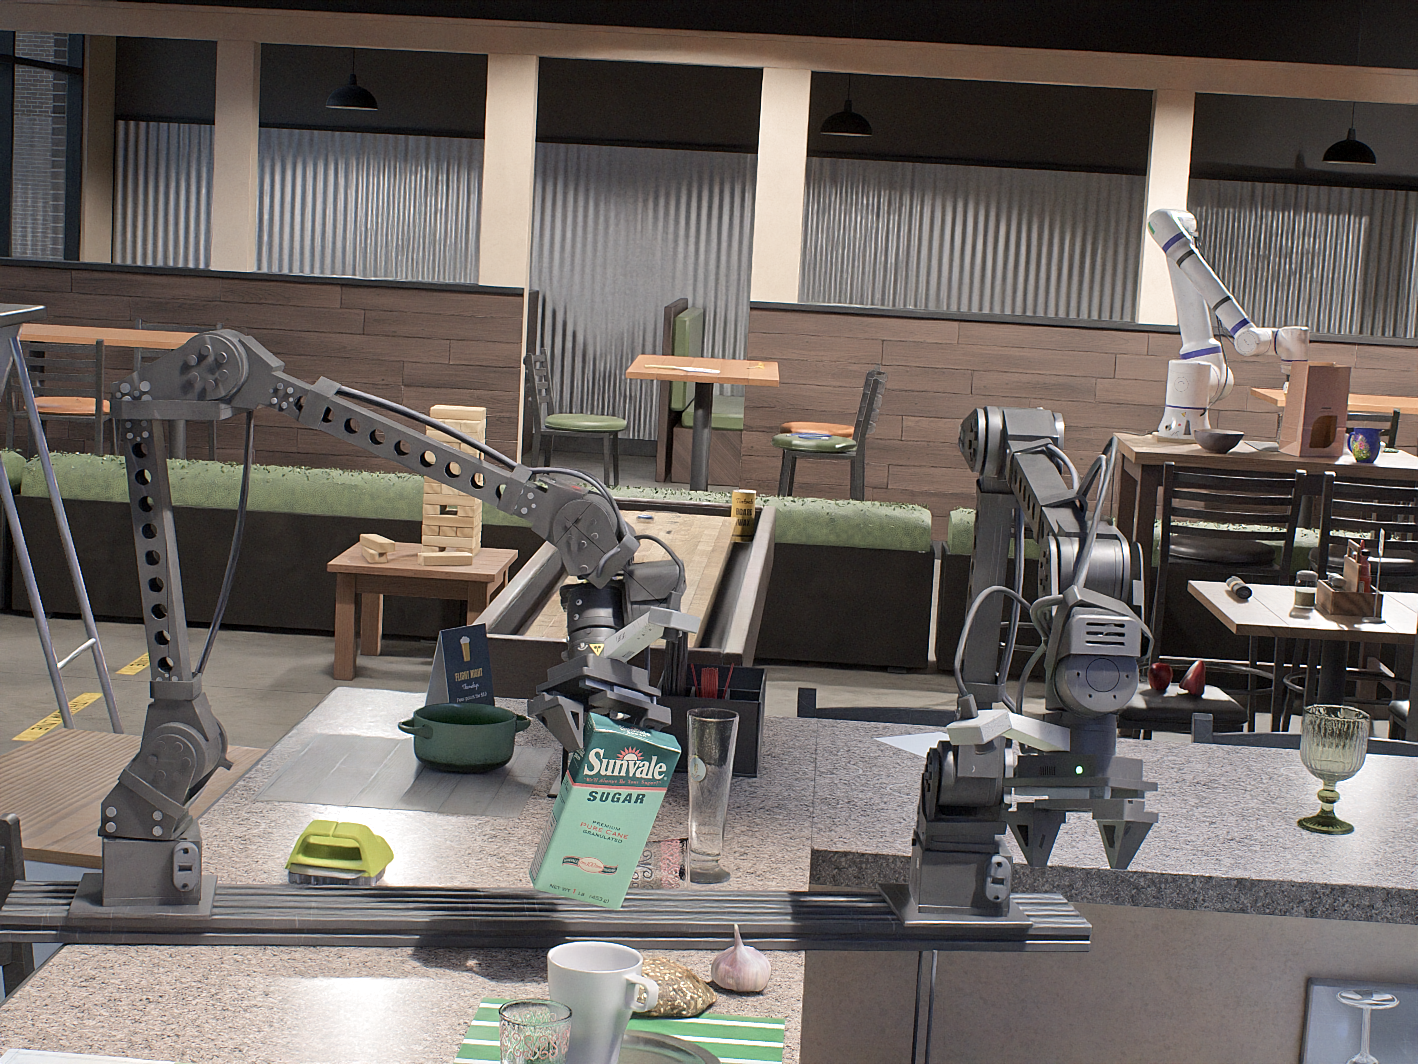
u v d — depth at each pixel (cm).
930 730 355.9
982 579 241.2
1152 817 184.3
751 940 246.2
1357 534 952.0
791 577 949.3
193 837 239.6
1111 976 297.8
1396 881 286.2
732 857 281.1
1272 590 727.2
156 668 237.2
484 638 340.8
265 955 236.1
